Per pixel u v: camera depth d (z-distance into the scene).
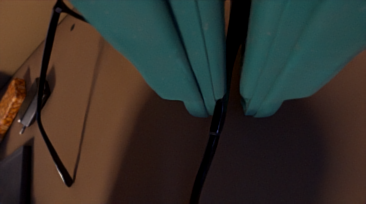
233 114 0.084
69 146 0.148
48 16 0.210
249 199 0.072
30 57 0.260
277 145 0.072
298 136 0.068
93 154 0.129
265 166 0.072
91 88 0.148
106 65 0.144
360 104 0.060
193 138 0.092
